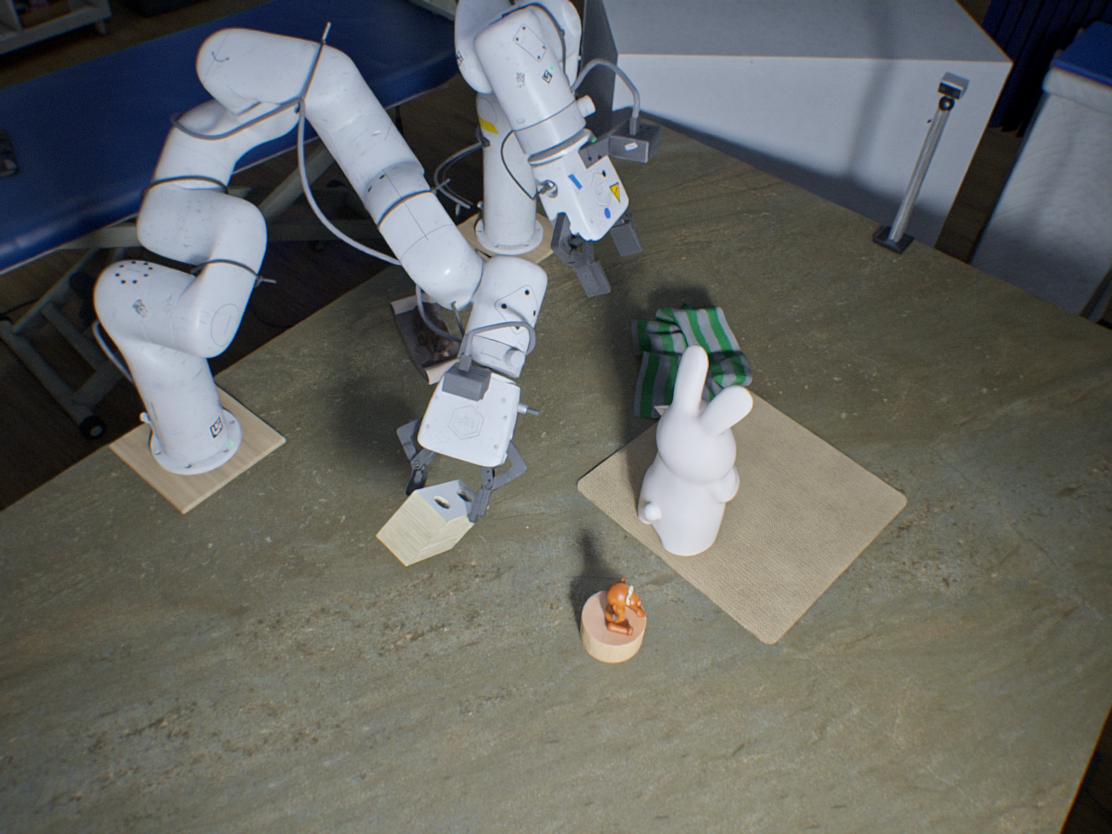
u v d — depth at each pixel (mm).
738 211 1810
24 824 955
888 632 1181
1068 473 1389
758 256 1713
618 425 1400
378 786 1008
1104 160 2409
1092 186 2463
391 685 1091
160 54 2446
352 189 3234
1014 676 1148
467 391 951
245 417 1352
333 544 1221
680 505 1173
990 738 1089
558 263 1662
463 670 1110
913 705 1113
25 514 1222
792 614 1187
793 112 2199
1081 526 1320
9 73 3661
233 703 1062
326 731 1047
